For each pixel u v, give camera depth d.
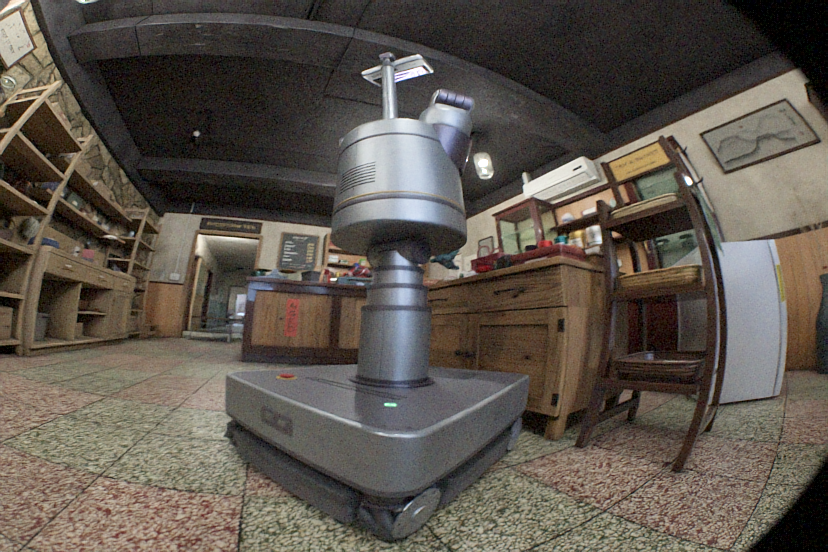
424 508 0.312
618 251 1.924
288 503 0.397
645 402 0.819
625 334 0.831
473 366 1.064
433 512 0.367
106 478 0.339
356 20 1.127
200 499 0.362
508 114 1.779
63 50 0.721
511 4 0.768
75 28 0.628
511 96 1.556
